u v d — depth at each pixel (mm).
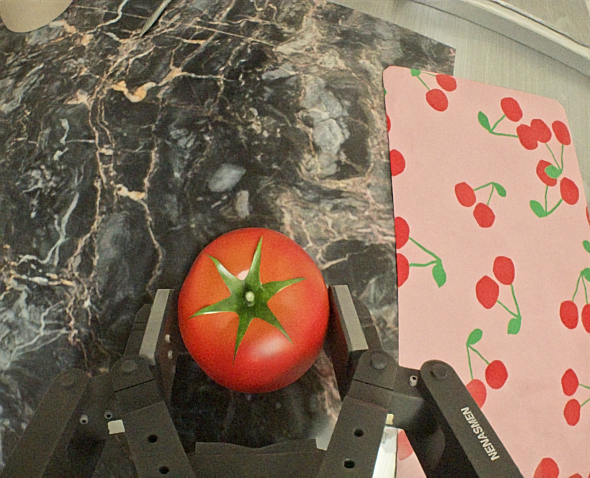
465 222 198
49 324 180
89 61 220
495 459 89
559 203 204
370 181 203
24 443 90
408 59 225
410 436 122
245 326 137
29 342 178
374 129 211
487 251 195
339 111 213
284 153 206
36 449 89
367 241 195
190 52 222
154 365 125
